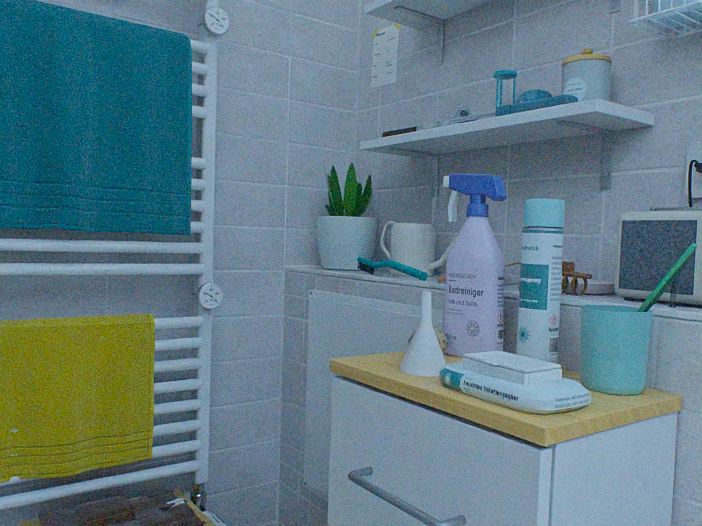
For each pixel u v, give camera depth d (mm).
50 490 1094
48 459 1068
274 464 1478
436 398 680
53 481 1194
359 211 1395
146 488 1301
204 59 1229
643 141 950
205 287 1229
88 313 1213
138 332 1157
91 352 1112
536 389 612
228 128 1361
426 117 1347
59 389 1074
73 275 1100
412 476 715
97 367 1121
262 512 1467
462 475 651
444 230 1302
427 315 779
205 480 1278
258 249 1421
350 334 1230
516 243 1148
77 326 1096
